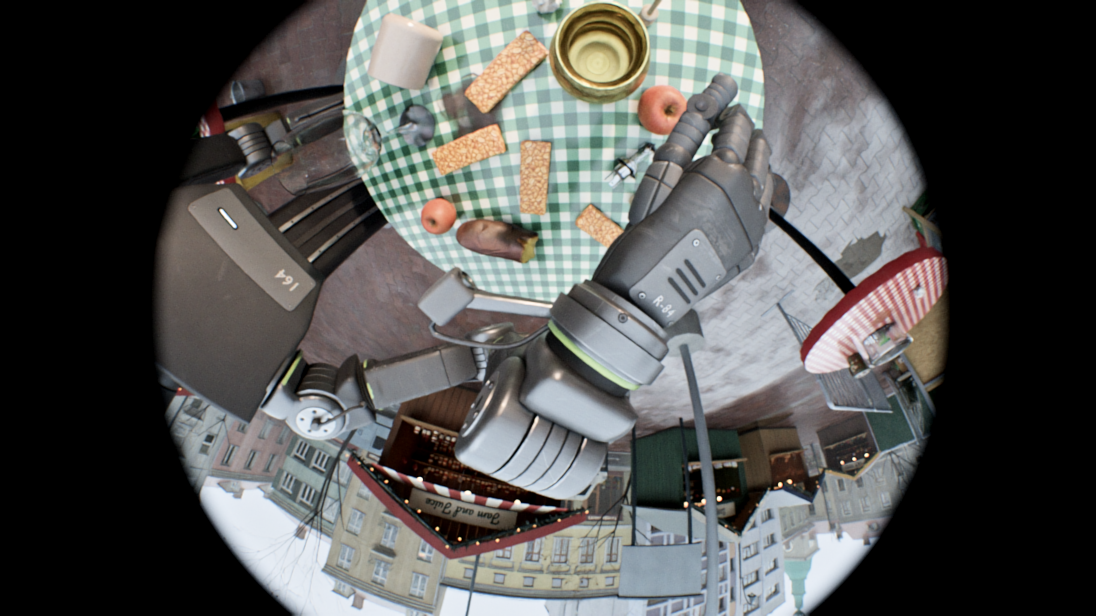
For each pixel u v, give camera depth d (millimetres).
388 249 1784
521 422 91
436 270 1926
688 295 90
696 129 71
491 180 333
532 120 258
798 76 478
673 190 78
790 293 1519
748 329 1976
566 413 87
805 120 622
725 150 64
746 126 64
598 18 116
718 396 3346
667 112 195
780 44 405
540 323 2322
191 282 85
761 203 71
